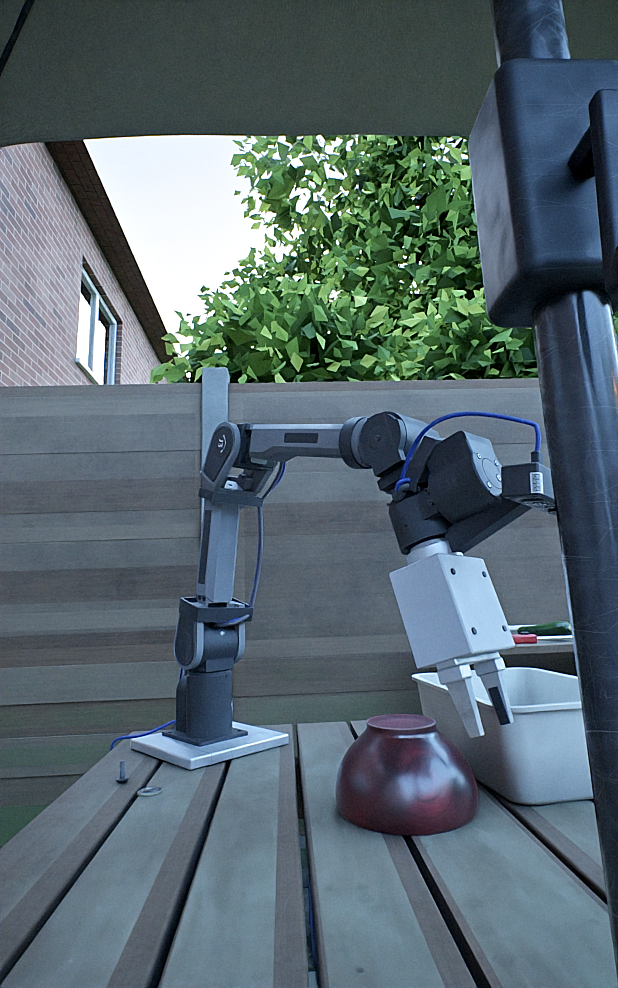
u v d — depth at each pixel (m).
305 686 1.945
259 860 0.432
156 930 0.345
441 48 1.160
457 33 1.144
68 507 2.041
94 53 1.134
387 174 4.394
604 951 0.310
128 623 1.965
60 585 1.982
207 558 0.787
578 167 0.268
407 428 0.557
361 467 0.619
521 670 0.776
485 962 0.304
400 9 1.102
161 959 0.333
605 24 1.160
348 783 0.504
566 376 0.268
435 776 0.483
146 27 1.098
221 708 0.758
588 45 1.190
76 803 0.570
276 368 2.622
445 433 2.167
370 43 1.139
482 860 0.419
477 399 2.203
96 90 1.183
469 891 0.377
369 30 1.122
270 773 0.644
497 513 0.496
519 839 0.452
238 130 1.256
